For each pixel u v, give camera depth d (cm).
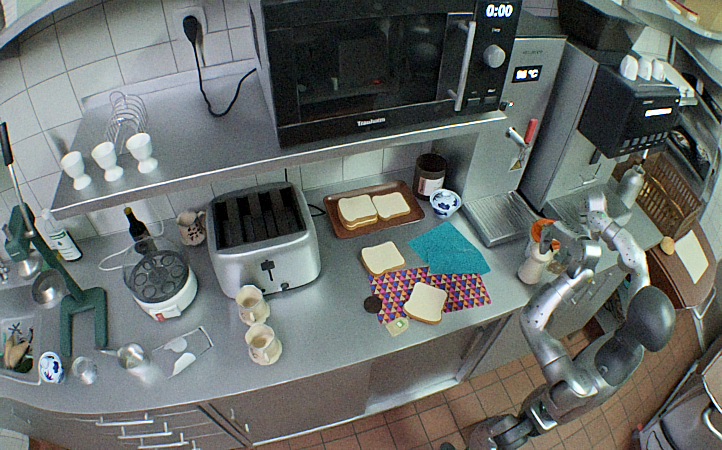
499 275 112.2
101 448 116.3
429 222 127.4
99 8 76.0
